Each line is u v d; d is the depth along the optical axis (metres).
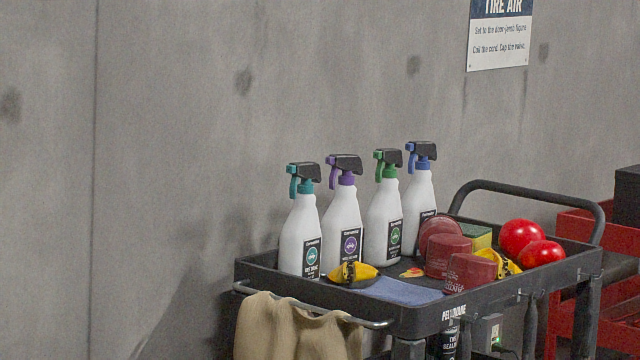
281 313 2.793
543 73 3.972
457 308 2.784
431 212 3.282
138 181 2.822
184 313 2.990
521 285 2.965
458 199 3.500
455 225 3.213
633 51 4.369
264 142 3.099
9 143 2.557
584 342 3.151
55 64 2.609
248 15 2.992
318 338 2.725
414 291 2.933
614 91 4.316
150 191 2.853
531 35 3.889
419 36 3.483
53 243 2.677
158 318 2.931
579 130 4.186
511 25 3.794
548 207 4.118
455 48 3.613
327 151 3.276
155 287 2.909
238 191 3.059
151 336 2.924
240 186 3.061
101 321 2.807
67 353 2.750
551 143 4.071
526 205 4.019
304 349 2.750
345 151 3.328
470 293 2.814
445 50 3.580
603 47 4.217
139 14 2.751
